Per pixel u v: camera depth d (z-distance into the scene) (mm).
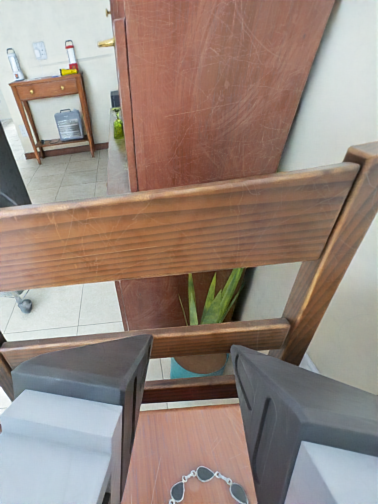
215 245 225
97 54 2868
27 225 213
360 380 496
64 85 2797
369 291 455
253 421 69
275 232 218
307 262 255
